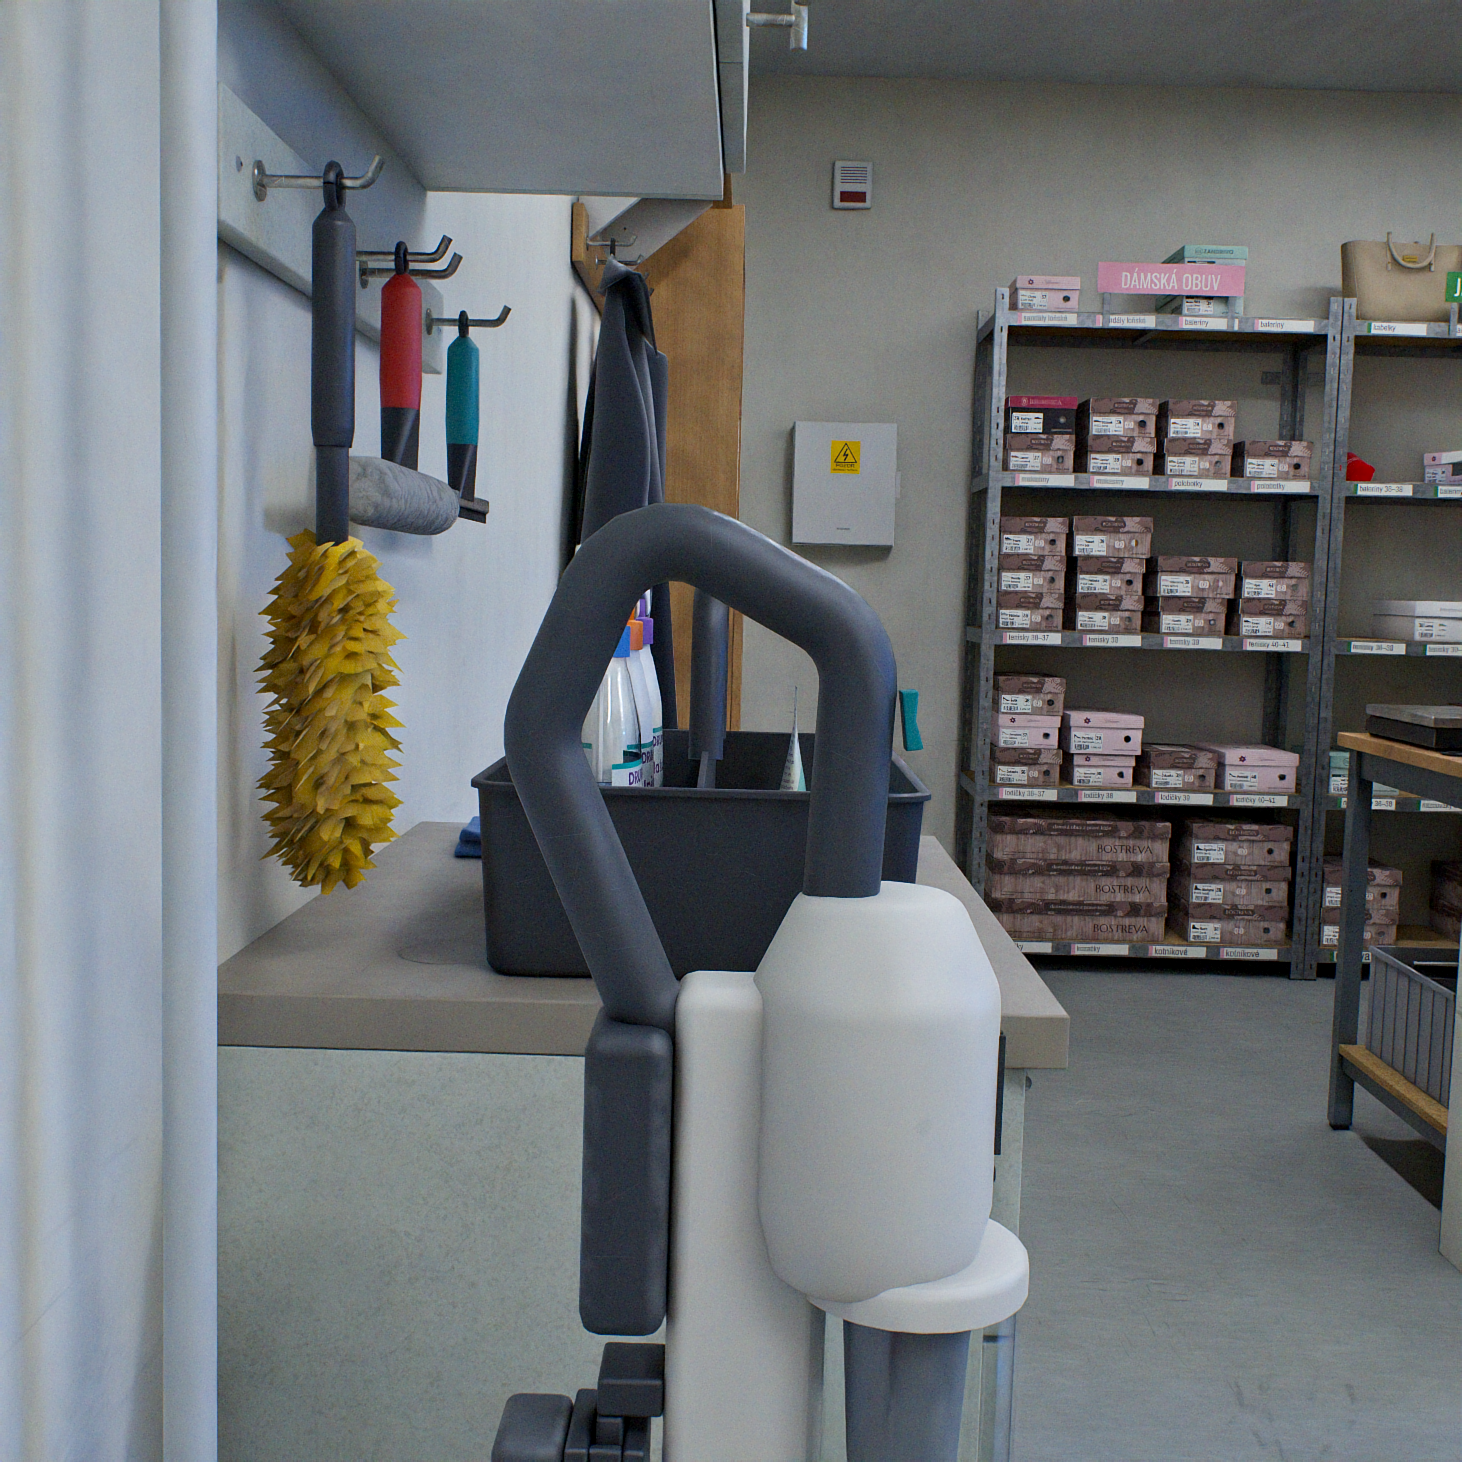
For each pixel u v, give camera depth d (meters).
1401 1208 3.010
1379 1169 3.215
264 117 0.950
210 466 0.656
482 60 1.058
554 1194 0.861
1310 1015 4.403
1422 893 5.185
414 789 1.440
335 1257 0.864
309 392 1.063
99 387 0.722
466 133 1.232
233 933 0.936
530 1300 0.866
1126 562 4.726
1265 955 4.802
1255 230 5.006
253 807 0.967
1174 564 4.720
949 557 5.096
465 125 1.210
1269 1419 2.219
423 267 1.414
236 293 0.908
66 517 0.691
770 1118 0.584
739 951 0.895
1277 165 4.989
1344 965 3.412
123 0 0.736
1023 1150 3.266
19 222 0.639
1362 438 5.061
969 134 4.984
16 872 0.653
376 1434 0.873
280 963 0.916
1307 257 5.013
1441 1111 2.987
